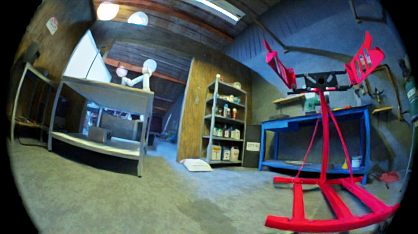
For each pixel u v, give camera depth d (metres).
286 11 2.088
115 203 0.417
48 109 0.533
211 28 4.011
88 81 0.731
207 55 2.614
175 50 2.205
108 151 0.817
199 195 0.832
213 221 0.496
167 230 0.363
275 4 2.414
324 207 0.417
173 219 0.464
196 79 2.395
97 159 0.963
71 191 0.256
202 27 3.986
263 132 1.966
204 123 2.374
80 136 0.891
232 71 2.950
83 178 0.459
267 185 1.107
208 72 2.566
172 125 12.553
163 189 0.824
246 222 0.482
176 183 1.020
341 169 0.738
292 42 2.061
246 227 0.435
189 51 2.382
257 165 2.171
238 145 2.752
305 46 1.757
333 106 1.282
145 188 0.752
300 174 1.421
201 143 2.281
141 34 1.837
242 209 0.636
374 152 0.474
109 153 0.820
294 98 1.912
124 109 2.012
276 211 0.559
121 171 0.927
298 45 1.919
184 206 0.627
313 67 1.639
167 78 8.988
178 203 0.652
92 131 0.967
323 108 0.814
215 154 2.008
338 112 0.886
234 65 3.024
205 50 2.569
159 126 23.856
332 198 0.348
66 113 0.995
